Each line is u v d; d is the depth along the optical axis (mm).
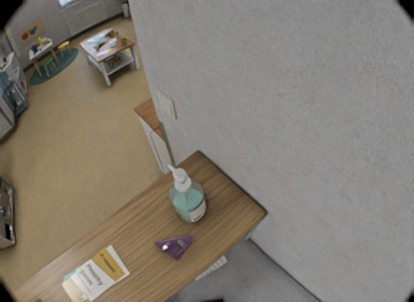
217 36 329
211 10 294
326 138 288
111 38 2660
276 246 712
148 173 1925
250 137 447
